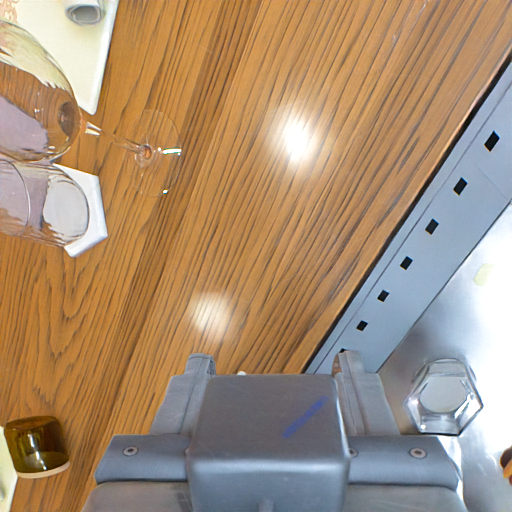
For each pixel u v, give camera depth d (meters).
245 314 0.415
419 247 0.356
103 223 0.480
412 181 0.318
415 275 0.377
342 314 0.401
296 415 0.086
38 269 0.551
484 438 0.438
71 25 0.401
